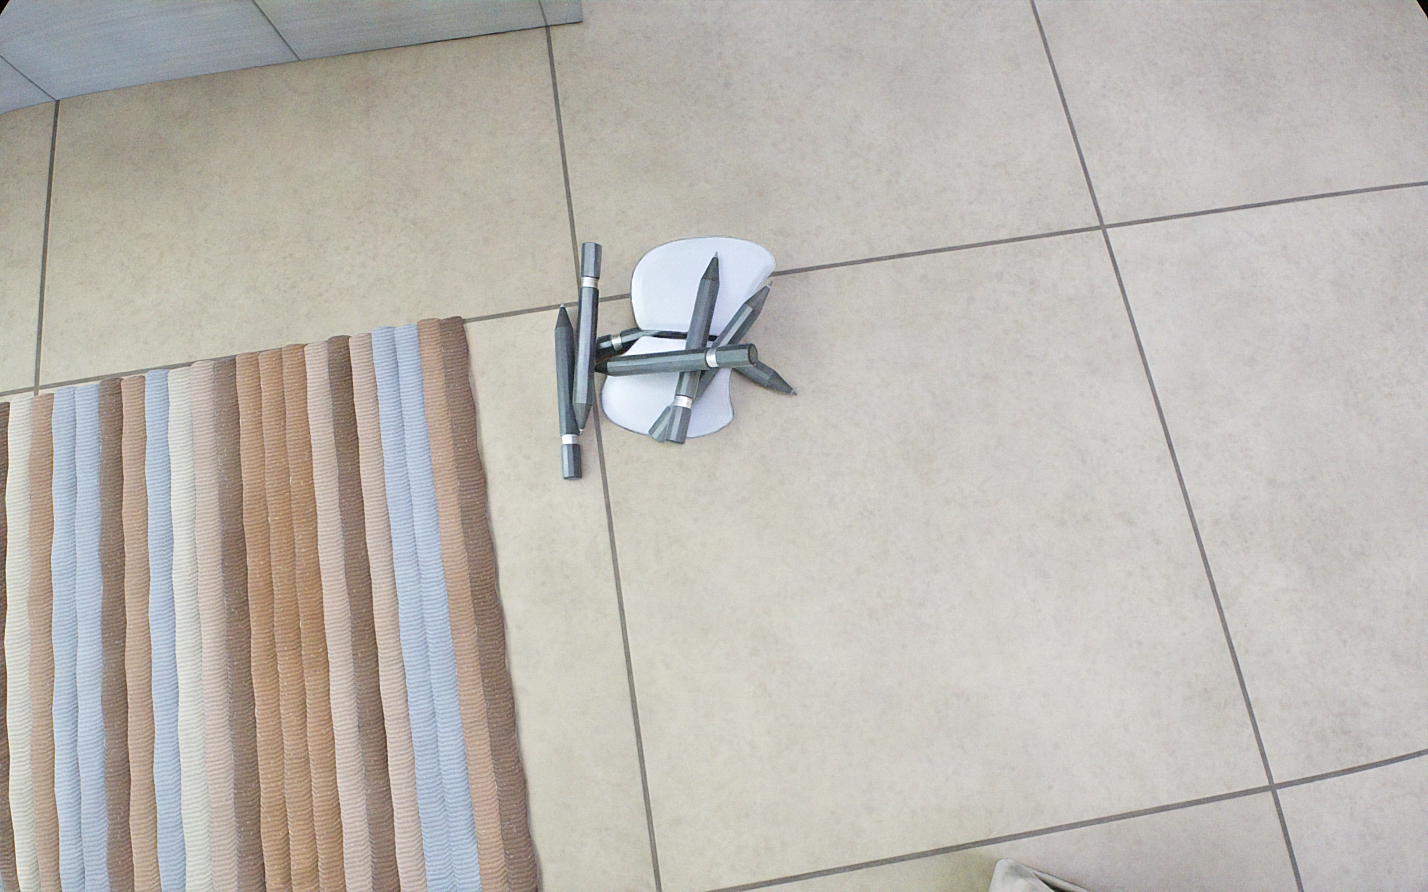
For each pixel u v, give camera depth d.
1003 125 0.495
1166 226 0.479
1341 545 0.433
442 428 0.440
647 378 0.437
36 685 0.406
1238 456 0.445
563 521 0.434
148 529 0.427
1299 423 0.450
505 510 0.435
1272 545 0.433
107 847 0.388
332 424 0.442
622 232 0.476
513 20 0.500
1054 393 0.453
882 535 0.433
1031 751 0.407
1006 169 0.488
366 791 0.396
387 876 0.385
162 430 0.439
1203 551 0.432
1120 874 0.393
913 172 0.487
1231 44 0.511
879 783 0.403
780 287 0.468
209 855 0.389
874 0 0.518
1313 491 0.440
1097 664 0.417
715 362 0.386
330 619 0.415
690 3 0.516
